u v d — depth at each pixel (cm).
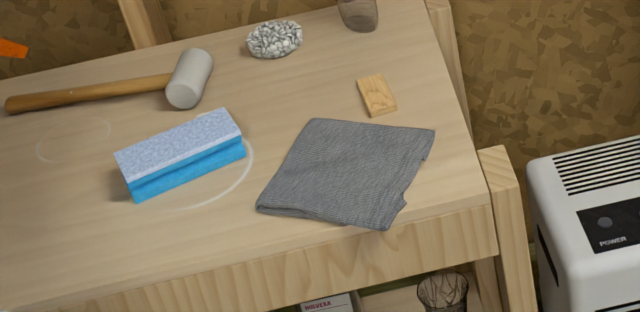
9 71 193.6
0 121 166.5
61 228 141.4
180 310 134.7
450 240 135.9
